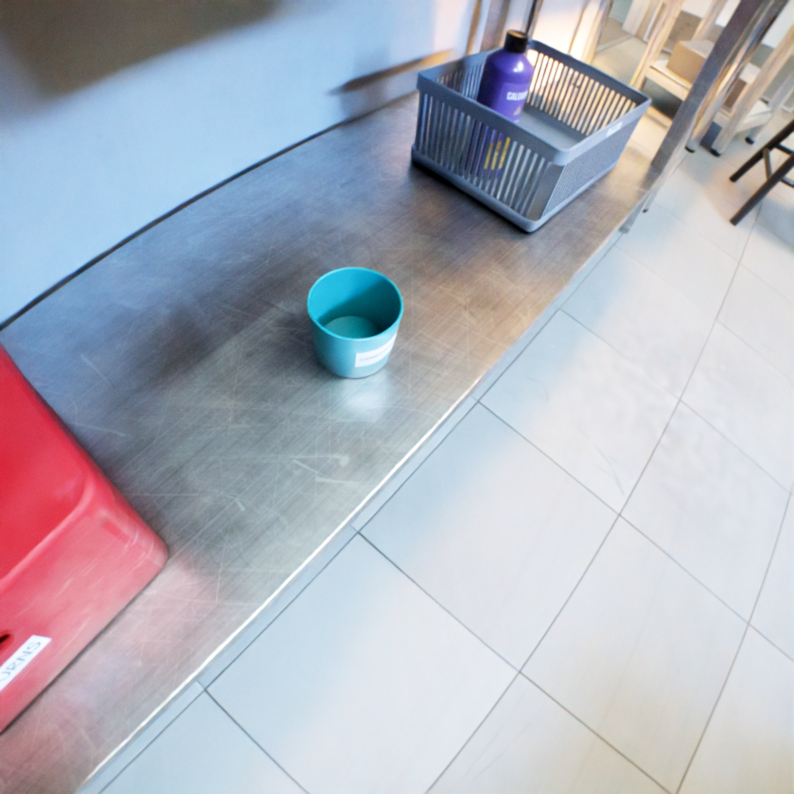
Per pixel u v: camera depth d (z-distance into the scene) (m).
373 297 0.611
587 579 0.699
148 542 0.417
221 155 0.777
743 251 1.184
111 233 0.703
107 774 0.507
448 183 0.824
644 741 0.580
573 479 0.782
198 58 0.613
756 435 0.865
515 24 1.165
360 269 0.580
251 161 0.841
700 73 0.766
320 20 0.723
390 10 0.819
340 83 0.870
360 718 0.581
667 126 1.525
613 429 0.838
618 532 0.741
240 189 0.770
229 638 0.443
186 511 0.501
